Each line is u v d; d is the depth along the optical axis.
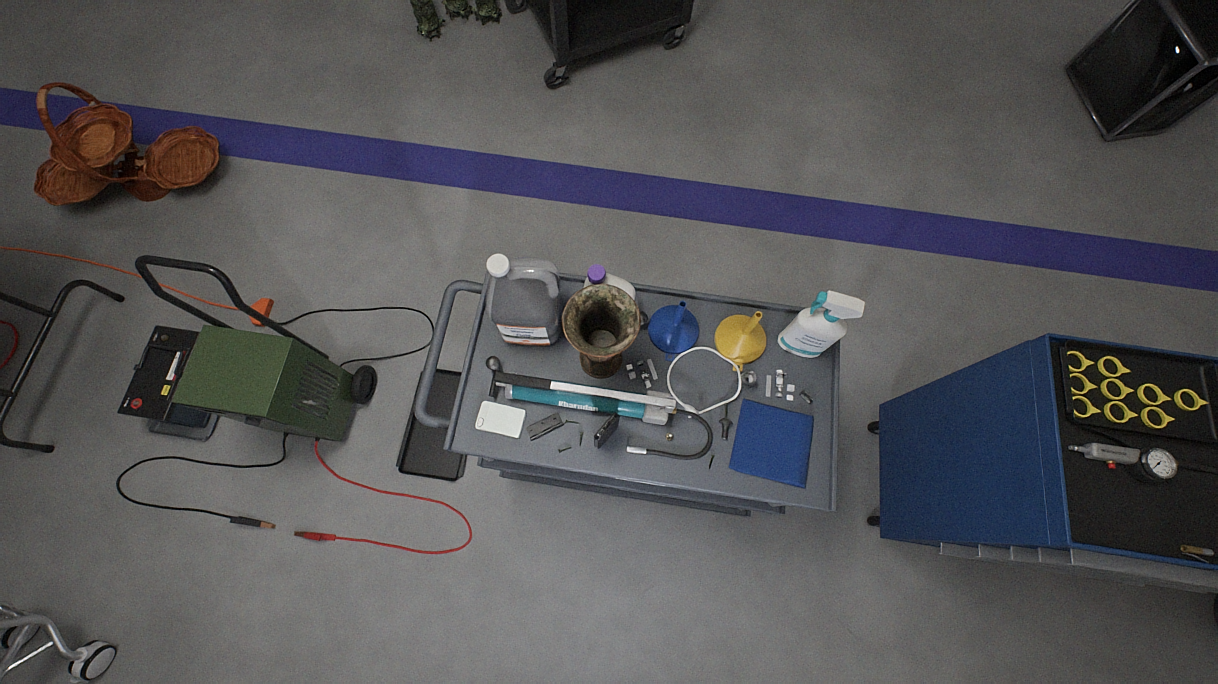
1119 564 1.158
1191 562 1.103
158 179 2.349
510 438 1.242
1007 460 1.317
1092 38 2.533
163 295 1.461
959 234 2.412
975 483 1.419
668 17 2.536
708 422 1.257
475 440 1.240
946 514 1.519
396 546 1.982
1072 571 1.432
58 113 2.587
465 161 2.516
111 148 2.180
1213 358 1.240
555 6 2.225
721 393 1.279
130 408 1.923
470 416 1.258
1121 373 1.243
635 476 1.217
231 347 1.641
